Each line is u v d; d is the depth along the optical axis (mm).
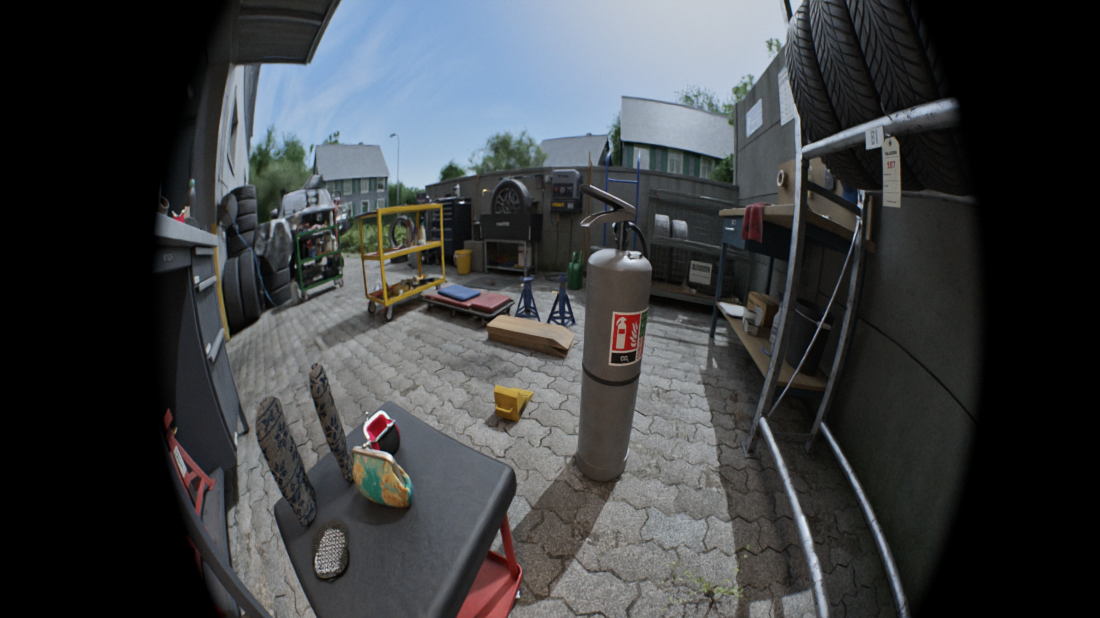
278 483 111
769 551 448
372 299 1830
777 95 1290
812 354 779
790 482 477
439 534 236
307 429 656
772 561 416
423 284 2263
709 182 2689
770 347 1090
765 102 1545
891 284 363
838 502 436
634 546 584
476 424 995
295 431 604
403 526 227
